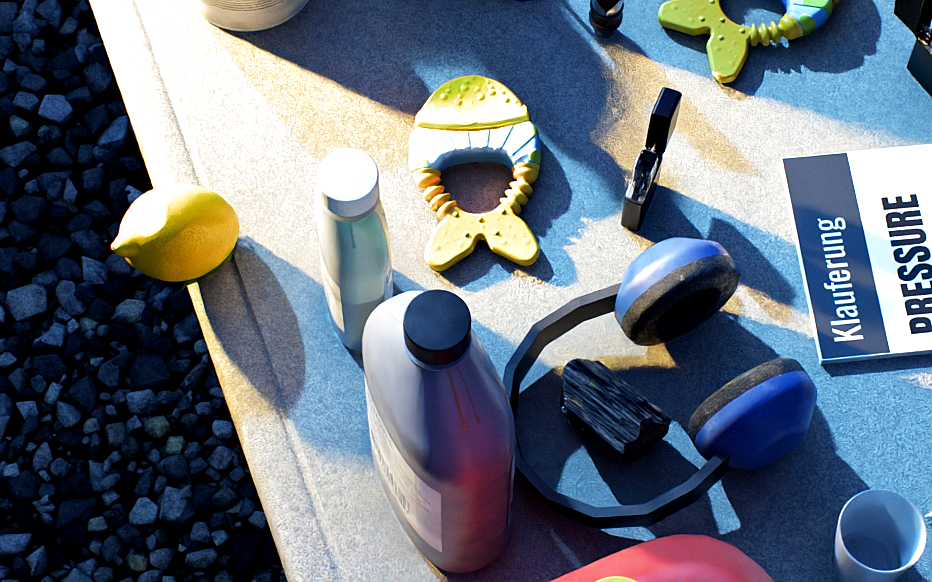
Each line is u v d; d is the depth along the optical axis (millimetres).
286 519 1218
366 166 1142
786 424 1181
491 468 1070
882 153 1325
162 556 1988
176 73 1351
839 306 1277
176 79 1349
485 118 1311
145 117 1337
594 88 1351
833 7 1370
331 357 1263
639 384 1258
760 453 1187
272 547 2006
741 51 1352
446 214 1295
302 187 1315
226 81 1349
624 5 1380
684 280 1205
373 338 1087
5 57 2241
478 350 1063
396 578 1202
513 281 1288
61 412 2047
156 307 2114
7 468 2019
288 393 1252
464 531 1135
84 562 1986
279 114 1338
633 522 1200
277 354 1264
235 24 1355
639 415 1200
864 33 1373
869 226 1302
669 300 1209
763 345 1271
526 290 1285
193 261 1240
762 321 1278
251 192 1313
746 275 1292
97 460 2044
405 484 1131
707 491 1229
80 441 2040
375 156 1326
